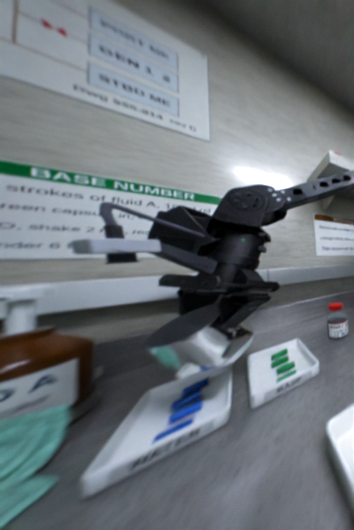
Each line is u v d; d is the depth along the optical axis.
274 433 0.156
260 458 0.136
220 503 0.111
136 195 0.302
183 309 0.200
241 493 0.115
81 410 0.178
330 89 0.633
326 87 0.625
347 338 0.342
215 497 0.114
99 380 0.249
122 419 0.179
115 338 0.267
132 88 0.315
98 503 0.114
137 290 0.272
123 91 0.307
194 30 0.391
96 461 0.127
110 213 0.133
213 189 0.378
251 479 0.123
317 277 0.483
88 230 0.266
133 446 0.149
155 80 0.336
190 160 0.359
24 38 0.250
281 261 0.456
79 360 0.182
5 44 0.240
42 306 0.220
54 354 0.168
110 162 0.290
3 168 0.229
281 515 0.104
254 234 0.230
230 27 0.442
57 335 0.182
